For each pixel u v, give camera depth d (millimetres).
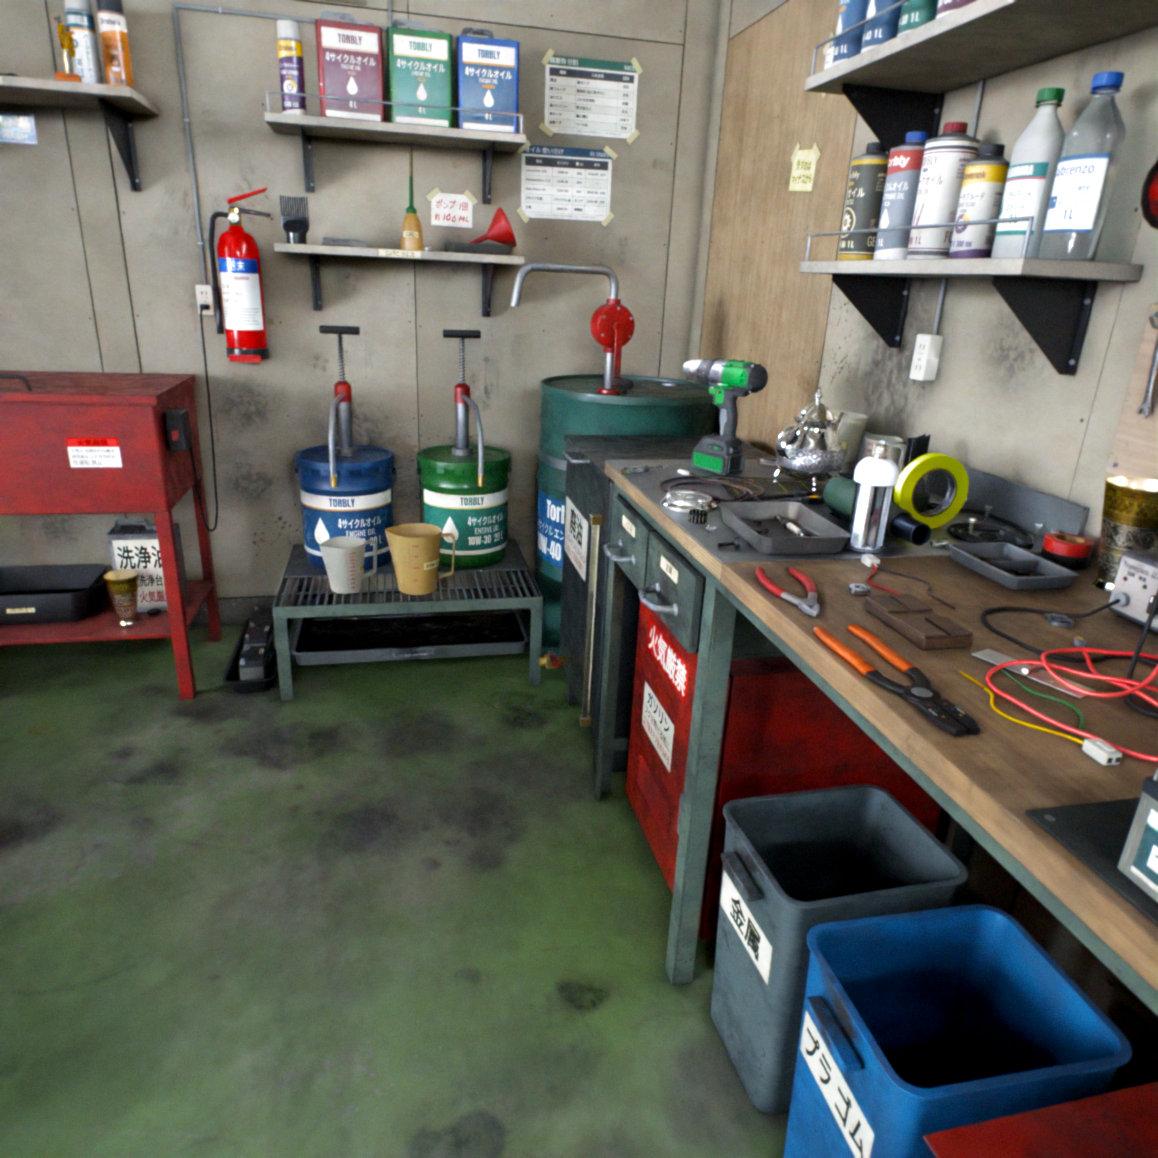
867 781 1524
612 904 1698
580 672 2206
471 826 1916
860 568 1154
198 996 1439
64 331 2490
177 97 2348
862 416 1765
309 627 2668
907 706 775
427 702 2456
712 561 1188
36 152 2321
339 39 2253
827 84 1535
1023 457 1396
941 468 1328
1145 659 892
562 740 2289
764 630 1072
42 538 2683
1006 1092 890
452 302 2704
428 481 2629
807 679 1411
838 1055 941
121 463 2139
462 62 2340
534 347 2813
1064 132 1288
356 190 2529
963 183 1343
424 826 1908
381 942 1574
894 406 1749
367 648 2540
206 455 2704
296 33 2246
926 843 1272
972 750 705
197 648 2726
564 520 2344
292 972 1497
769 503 1364
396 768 2124
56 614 2351
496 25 2456
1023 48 1257
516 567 2731
